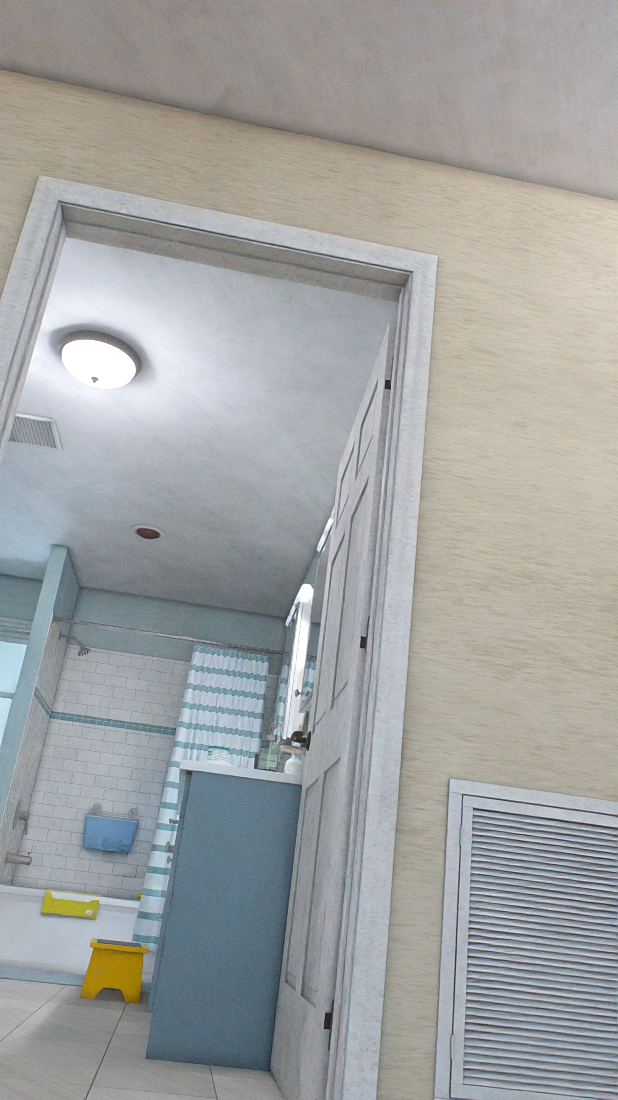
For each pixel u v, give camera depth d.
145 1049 2.700
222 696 5.376
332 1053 1.653
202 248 2.299
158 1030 2.577
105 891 5.590
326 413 3.765
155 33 2.202
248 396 3.709
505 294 2.335
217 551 5.385
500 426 2.176
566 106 2.262
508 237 2.411
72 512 5.076
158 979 2.626
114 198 2.234
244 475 4.394
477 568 2.020
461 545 2.035
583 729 1.914
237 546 5.274
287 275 2.368
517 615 1.991
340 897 1.895
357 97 2.306
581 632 2.000
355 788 1.853
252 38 2.185
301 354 3.388
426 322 2.240
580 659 1.975
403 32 2.126
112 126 2.339
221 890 2.744
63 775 5.810
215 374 3.583
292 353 3.389
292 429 3.922
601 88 2.205
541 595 2.019
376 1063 1.597
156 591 6.225
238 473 4.381
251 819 2.837
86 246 2.957
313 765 2.646
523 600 2.007
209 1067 2.535
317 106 2.345
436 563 2.008
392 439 2.158
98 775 5.844
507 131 2.351
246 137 2.398
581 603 2.028
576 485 2.146
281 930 2.728
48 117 2.316
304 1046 1.983
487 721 1.887
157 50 2.246
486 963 1.704
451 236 2.381
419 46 2.154
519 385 2.231
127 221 2.247
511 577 2.025
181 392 3.740
